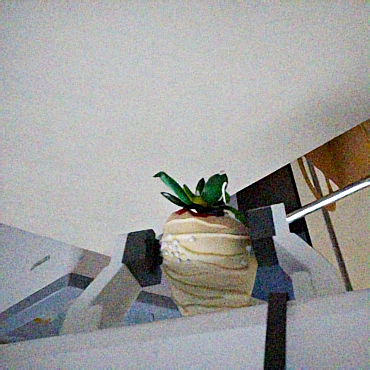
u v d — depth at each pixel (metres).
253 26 0.218
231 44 0.227
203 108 0.268
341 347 0.085
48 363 0.101
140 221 0.391
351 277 1.007
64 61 0.226
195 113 0.271
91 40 0.216
